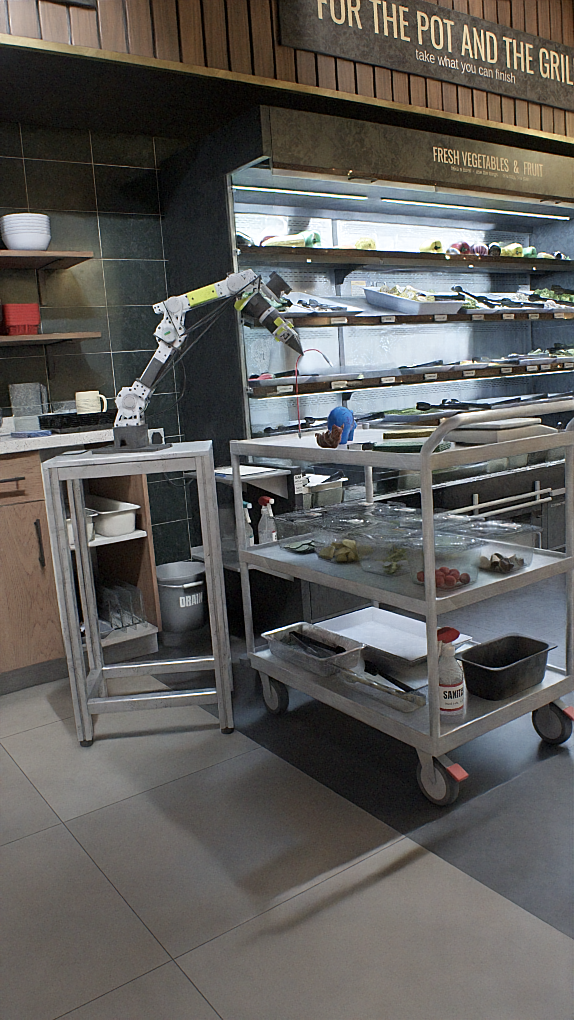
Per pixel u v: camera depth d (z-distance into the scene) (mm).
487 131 3679
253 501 3215
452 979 1331
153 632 3016
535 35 3743
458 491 3488
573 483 1994
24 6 2374
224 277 3125
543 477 3834
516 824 1774
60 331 3279
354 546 2231
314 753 2184
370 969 1370
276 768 2115
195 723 2428
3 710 2620
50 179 3183
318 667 2234
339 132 2966
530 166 3619
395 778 2018
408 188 3216
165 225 3455
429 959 1382
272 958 1414
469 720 1900
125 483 3058
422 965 1369
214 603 2271
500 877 1593
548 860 1634
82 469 2174
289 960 1406
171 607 3281
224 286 2210
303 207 3739
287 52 2943
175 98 2961
